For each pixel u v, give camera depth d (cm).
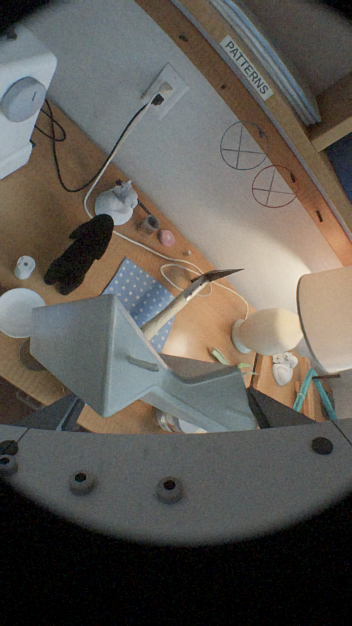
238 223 73.1
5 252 45.4
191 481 5.5
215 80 49.0
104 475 5.5
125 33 49.3
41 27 52.4
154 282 66.4
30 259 44.0
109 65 55.2
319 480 5.2
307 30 38.2
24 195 51.5
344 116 28.0
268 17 39.0
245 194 66.1
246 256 80.5
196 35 44.3
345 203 33.7
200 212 75.3
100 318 9.3
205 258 84.3
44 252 50.5
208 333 73.1
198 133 59.7
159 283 67.4
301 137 30.4
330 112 32.6
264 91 28.4
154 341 60.3
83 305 11.1
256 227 71.8
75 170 62.3
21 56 28.7
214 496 5.1
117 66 54.9
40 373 42.4
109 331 8.9
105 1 45.2
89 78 58.9
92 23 49.4
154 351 11.3
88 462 5.9
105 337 8.9
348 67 39.7
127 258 63.3
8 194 49.2
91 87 60.4
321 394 91.4
